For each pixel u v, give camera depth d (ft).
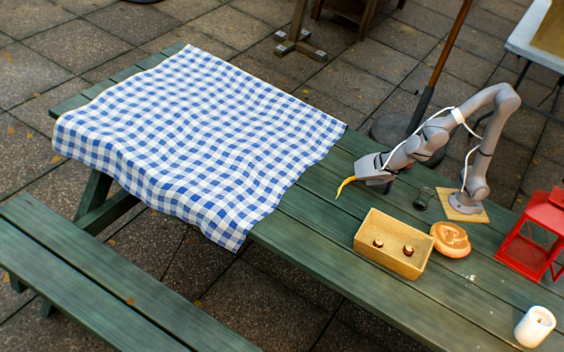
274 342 7.583
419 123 11.265
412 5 16.943
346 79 13.005
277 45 13.529
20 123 9.745
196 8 14.090
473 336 5.247
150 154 6.192
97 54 11.749
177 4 14.046
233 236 5.783
